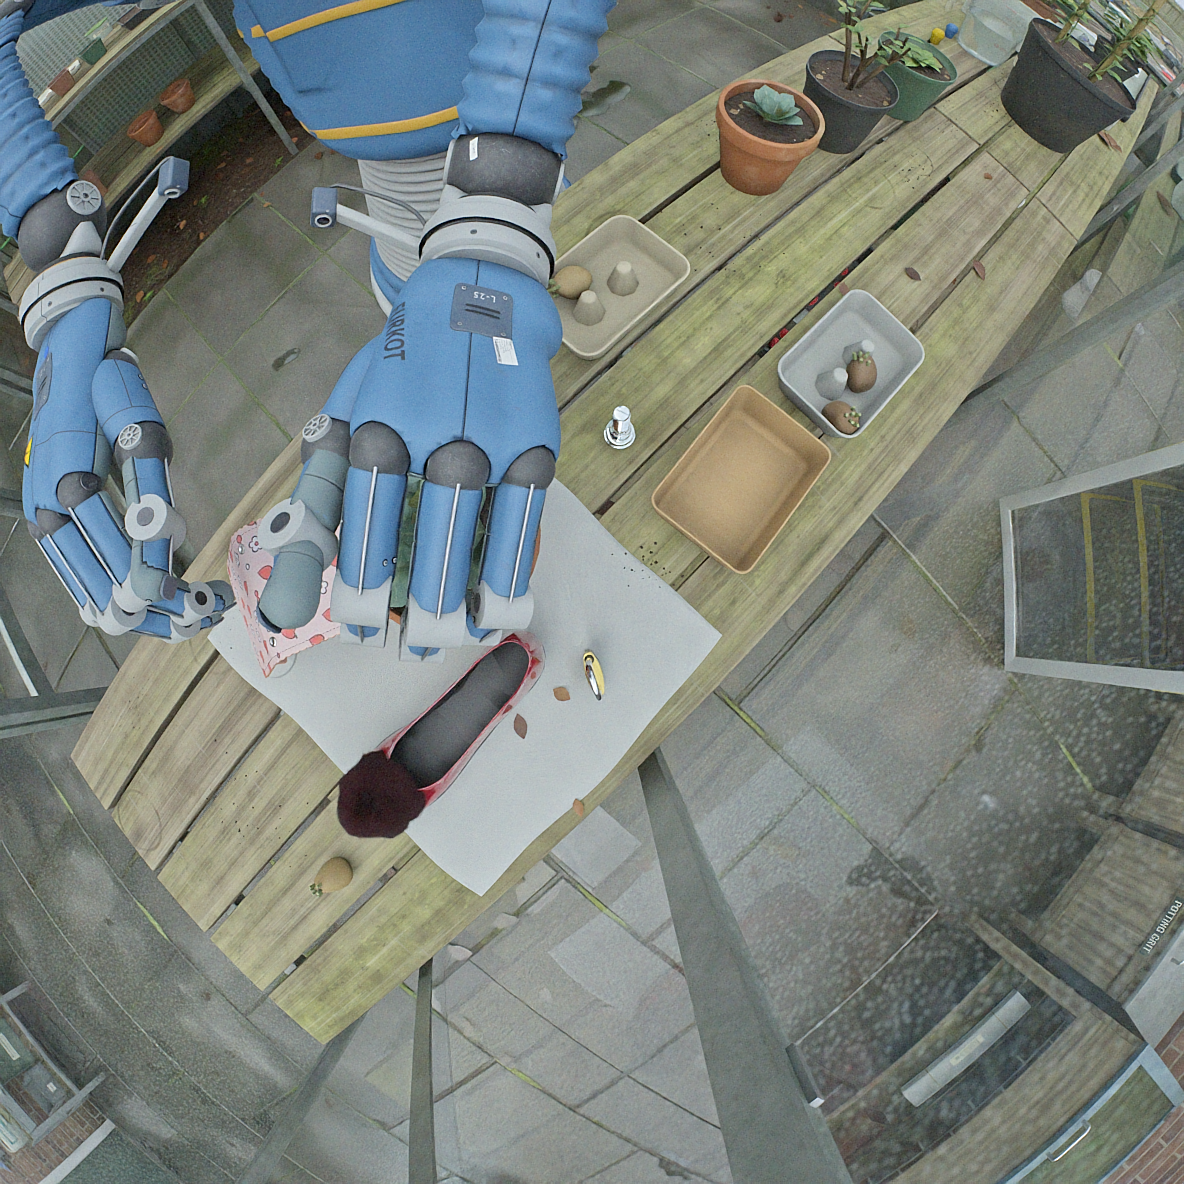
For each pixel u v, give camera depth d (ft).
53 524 0.809
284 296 4.415
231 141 4.499
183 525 0.935
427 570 0.828
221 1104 4.118
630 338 1.725
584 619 1.688
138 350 4.409
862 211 1.745
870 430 1.712
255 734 1.679
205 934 4.202
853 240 1.740
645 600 1.691
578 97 0.904
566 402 1.747
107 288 0.883
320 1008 1.639
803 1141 0.355
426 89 1.994
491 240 0.911
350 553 0.788
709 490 1.695
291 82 1.800
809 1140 0.358
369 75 1.845
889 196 1.749
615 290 1.701
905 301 1.731
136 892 4.212
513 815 1.667
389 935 1.652
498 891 1.659
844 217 1.744
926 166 1.758
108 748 1.674
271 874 1.659
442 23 1.666
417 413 0.762
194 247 4.442
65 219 0.747
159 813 1.665
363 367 0.838
